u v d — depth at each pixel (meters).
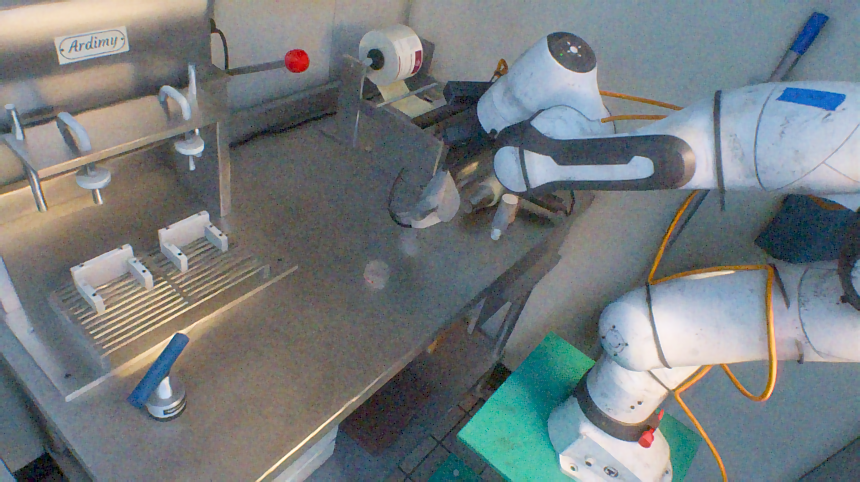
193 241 0.992
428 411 1.666
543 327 1.802
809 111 0.501
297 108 1.413
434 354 1.825
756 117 0.533
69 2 0.679
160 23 0.781
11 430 1.354
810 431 1.377
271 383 0.869
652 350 0.699
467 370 1.804
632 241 1.469
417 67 1.339
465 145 0.916
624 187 0.620
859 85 0.494
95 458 0.738
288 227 1.135
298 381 0.881
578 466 0.948
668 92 1.256
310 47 1.407
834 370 1.280
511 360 1.966
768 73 1.119
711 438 1.571
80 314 0.841
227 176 1.050
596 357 1.713
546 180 0.683
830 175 0.501
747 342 0.648
